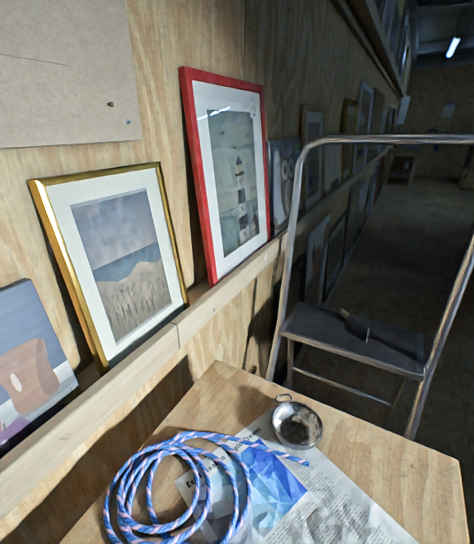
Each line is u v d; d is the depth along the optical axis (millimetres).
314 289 1842
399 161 7796
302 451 469
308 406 514
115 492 422
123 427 573
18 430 336
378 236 3699
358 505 401
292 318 980
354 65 1633
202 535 376
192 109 514
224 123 618
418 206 5010
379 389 1561
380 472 440
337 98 1464
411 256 3121
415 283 2591
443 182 7011
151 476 434
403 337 883
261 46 712
